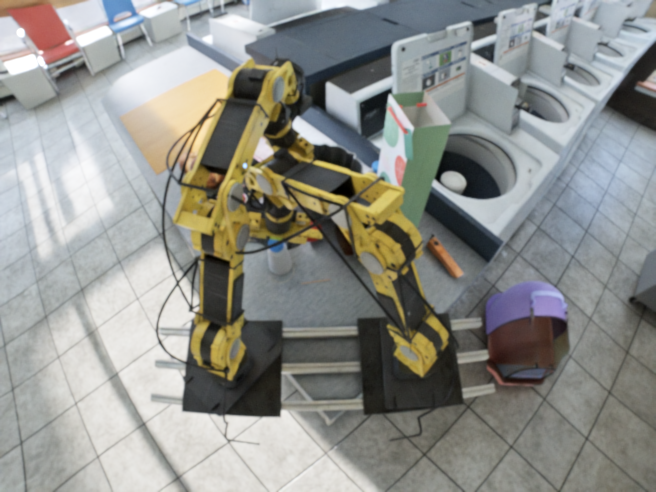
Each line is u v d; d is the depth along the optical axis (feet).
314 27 4.424
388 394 2.285
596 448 4.333
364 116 3.632
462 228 3.083
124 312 5.815
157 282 6.201
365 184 1.665
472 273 2.972
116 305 5.888
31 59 9.989
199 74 4.986
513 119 3.986
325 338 2.650
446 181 4.262
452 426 4.760
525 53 4.948
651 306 5.399
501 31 4.036
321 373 2.491
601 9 6.789
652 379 4.916
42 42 10.242
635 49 6.676
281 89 1.694
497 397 4.979
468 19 4.977
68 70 11.885
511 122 3.944
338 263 3.036
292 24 4.647
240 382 2.327
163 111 4.410
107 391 4.930
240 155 1.534
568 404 4.775
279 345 2.527
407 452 4.562
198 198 1.635
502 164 4.168
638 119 9.856
